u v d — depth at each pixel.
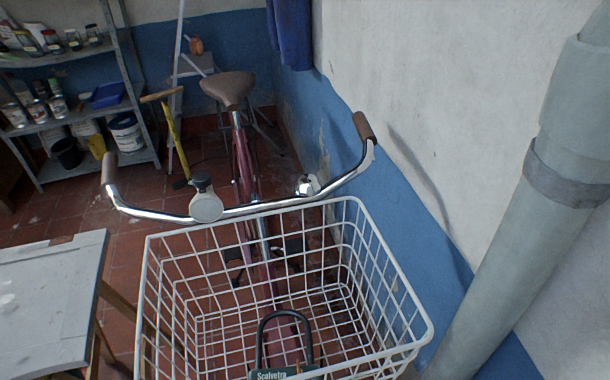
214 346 1.378
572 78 0.220
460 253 0.602
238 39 2.301
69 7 1.882
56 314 0.721
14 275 0.807
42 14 1.879
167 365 1.318
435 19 0.530
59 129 2.199
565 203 0.265
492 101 0.451
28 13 1.869
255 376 0.541
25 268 0.824
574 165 0.246
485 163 0.493
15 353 0.648
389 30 0.689
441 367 0.531
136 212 0.559
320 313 1.471
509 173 0.448
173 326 0.528
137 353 0.382
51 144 2.231
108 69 2.189
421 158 0.670
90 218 1.983
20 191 2.227
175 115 2.535
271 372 0.545
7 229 1.934
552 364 0.412
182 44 2.227
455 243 0.611
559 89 0.235
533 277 0.332
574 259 0.359
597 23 0.210
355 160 1.060
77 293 0.759
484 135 0.483
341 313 1.468
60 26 1.930
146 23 2.073
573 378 0.386
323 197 0.620
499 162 0.463
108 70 2.193
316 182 0.595
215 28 2.216
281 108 2.415
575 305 0.365
